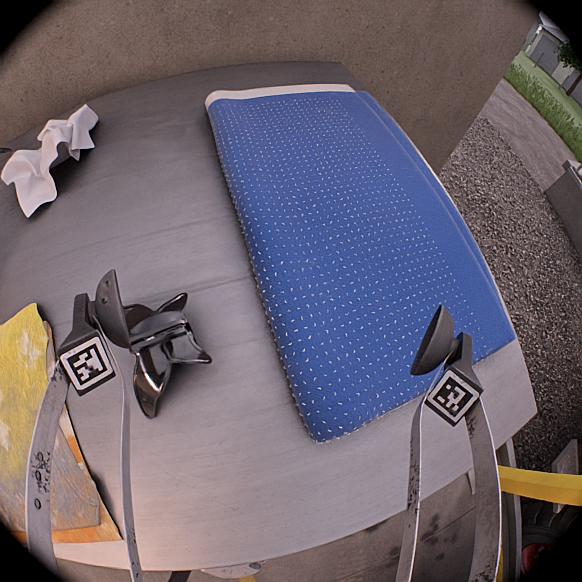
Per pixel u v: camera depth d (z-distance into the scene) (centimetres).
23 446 14.7
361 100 34.2
